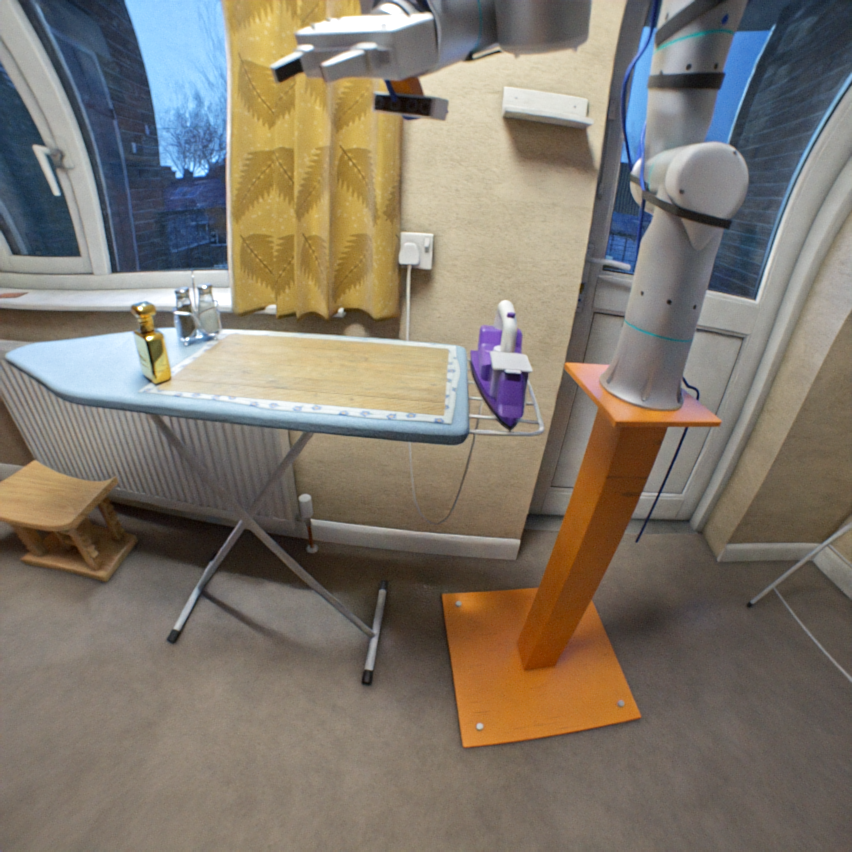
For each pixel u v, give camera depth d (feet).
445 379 2.552
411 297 3.577
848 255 3.297
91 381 2.244
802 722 3.167
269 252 3.329
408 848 2.355
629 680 3.538
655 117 1.765
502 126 2.846
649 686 3.463
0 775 2.598
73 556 4.055
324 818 2.455
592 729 3.119
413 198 3.171
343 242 3.264
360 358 2.750
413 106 1.271
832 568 4.603
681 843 2.478
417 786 2.689
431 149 2.971
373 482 4.584
